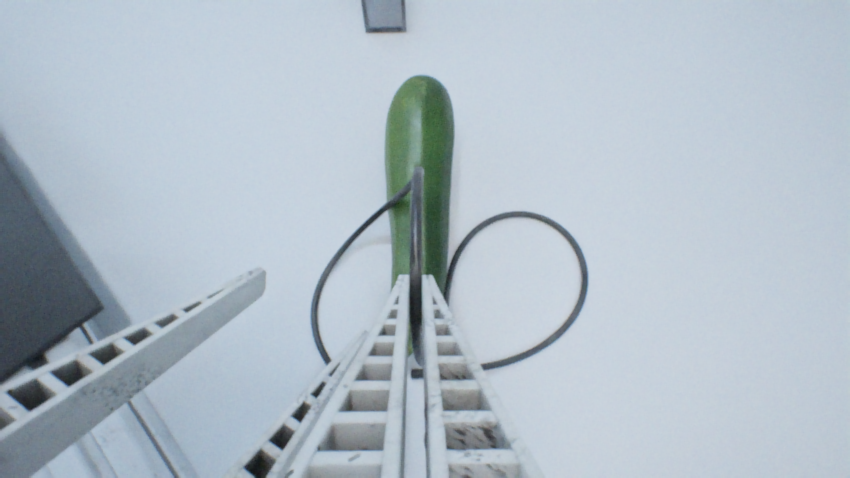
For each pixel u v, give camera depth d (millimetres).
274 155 348
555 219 330
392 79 377
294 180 340
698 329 301
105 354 164
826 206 337
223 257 316
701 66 387
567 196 338
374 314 302
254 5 407
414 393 283
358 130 357
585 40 396
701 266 318
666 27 403
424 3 411
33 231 271
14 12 399
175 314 180
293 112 363
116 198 332
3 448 131
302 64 382
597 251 321
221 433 273
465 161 348
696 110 369
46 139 350
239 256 316
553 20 405
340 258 317
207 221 326
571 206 334
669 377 289
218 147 350
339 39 393
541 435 275
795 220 333
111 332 295
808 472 269
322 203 333
